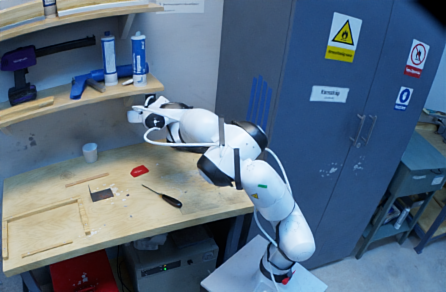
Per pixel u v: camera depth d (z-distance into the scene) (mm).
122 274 2075
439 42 840
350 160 1413
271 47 925
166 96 1394
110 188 1364
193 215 1280
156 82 1145
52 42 995
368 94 1080
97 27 1007
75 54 1079
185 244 1683
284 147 1236
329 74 969
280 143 1212
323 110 1116
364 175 1544
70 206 1310
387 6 702
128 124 1461
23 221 1268
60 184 1391
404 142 1400
